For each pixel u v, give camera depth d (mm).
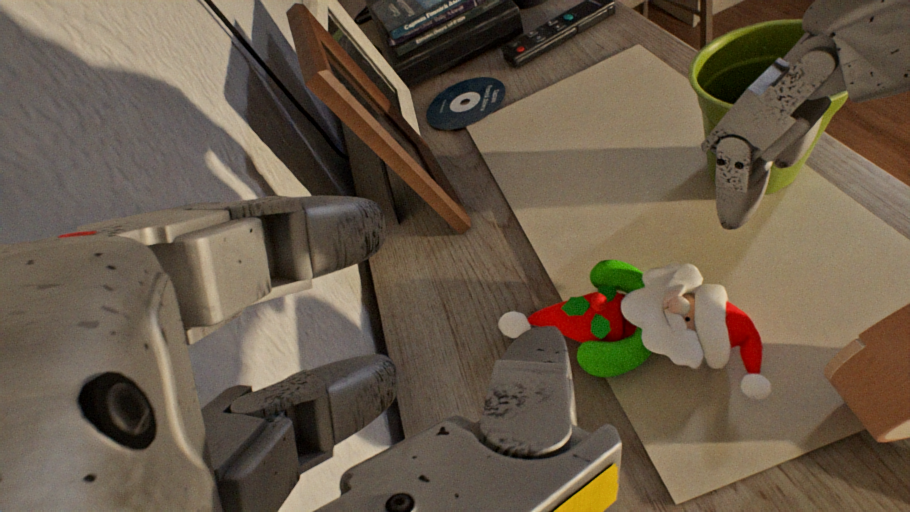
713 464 304
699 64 382
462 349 422
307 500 249
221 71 396
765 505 286
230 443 115
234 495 108
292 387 139
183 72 327
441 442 67
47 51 208
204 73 360
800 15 1821
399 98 669
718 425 317
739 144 194
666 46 589
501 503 56
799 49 159
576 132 542
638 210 446
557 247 452
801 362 323
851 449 288
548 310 388
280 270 134
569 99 583
